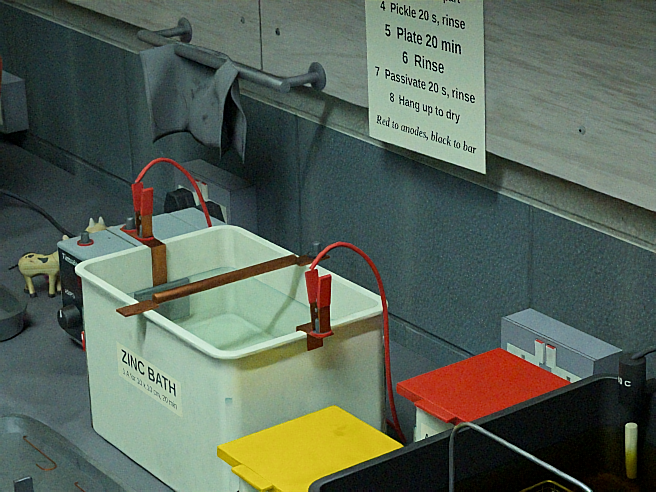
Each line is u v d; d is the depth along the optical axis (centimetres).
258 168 232.2
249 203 233.9
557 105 175.0
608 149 170.3
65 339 215.1
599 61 168.4
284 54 214.1
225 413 165.0
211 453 168.7
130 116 258.9
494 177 191.5
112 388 184.0
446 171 198.4
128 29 253.0
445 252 202.2
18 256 242.5
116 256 187.0
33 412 196.1
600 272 180.8
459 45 185.2
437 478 152.8
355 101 203.9
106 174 270.1
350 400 173.3
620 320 180.0
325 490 144.9
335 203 218.9
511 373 172.2
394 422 177.7
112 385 183.8
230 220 233.0
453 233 200.1
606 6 165.9
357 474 146.7
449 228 200.5
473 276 198.9
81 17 264.5
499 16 179.1
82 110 271.7
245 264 193.6
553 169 177.8
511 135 182.0
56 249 244.7
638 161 167.3
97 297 181.7
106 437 188.2
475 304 199.8
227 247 195.2
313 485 144.2
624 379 157.0
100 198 264.9
